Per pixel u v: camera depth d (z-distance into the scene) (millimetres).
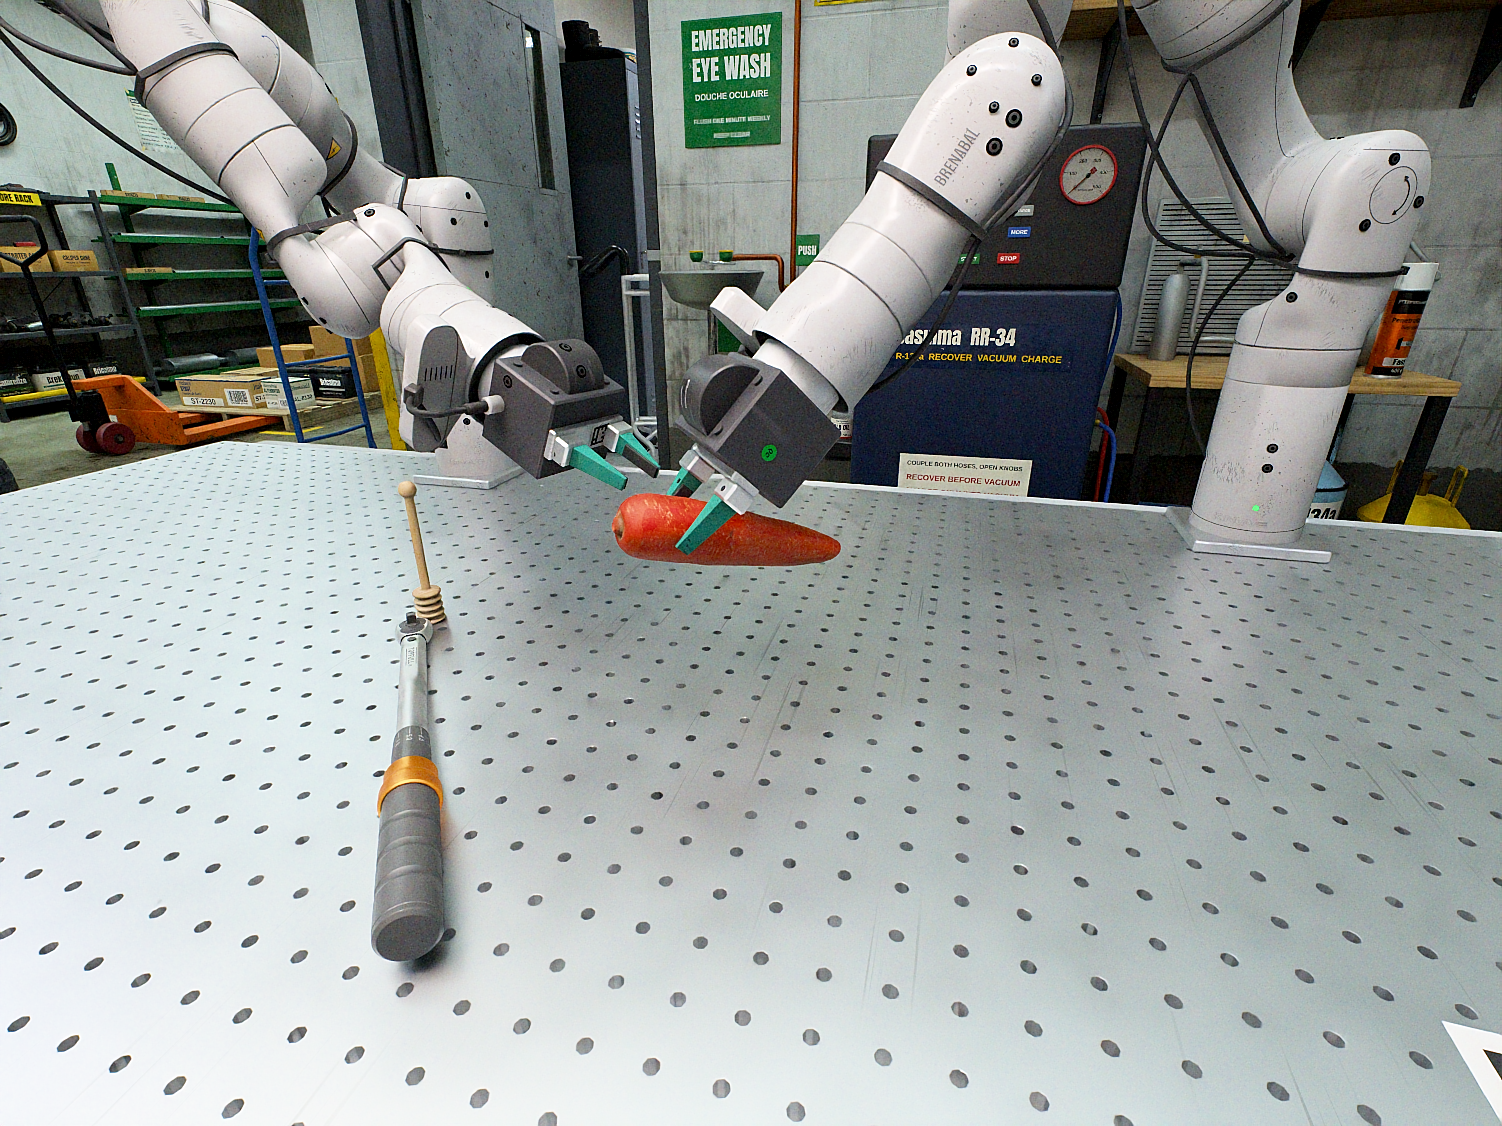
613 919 299
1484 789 368
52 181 5419
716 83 2097
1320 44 1732
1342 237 552
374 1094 237
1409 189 540
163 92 460
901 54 1958
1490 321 1849
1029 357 1566
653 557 415
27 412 5230
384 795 333
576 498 835
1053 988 269
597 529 737
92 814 359
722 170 2187
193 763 395
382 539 715
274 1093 237
